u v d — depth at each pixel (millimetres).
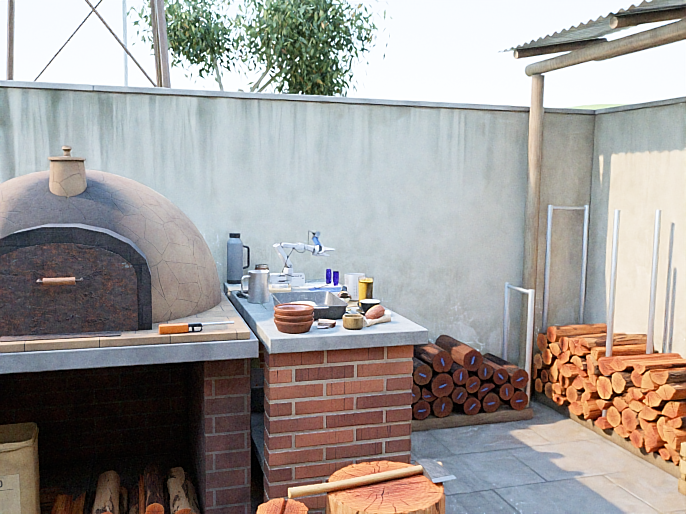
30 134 3522
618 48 3490
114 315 2460
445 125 4188
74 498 3040
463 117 4217
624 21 3312
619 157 4270
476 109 4237
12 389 3295
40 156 3548
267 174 3903
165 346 2408
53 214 2565
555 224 4495
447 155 4215
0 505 2497
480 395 3996
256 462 3378
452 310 4344
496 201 4348
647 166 4036
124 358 2371
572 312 4611
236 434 2654
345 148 4020
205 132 3777
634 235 4154
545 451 3640
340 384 2656
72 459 3414
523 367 4425
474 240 4335
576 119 4451
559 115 4410
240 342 2485
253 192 3891
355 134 4028
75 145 3590
